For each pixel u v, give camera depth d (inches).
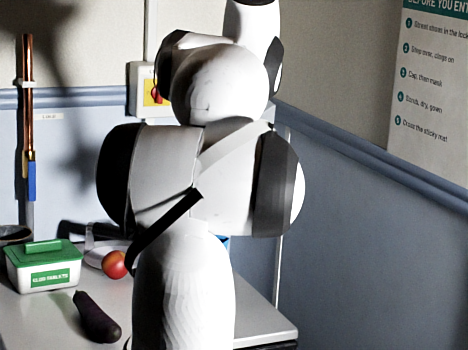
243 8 49.03
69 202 83.72
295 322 79.89
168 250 33.25
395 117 62.85
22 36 77.39
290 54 77.26
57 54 79.15
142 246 33.69
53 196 82.87
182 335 33.82
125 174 33.90
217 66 35.78
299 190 34.49
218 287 33.42
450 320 58.95
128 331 65.44
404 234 63.18
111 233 77.77
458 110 56.36
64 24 78.63
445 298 59.28
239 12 49.14
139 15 81.28
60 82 80.00
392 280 64.99
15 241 74.03
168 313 33.30
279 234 34.85
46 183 82.21
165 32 82.82
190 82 35.80
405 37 61.09
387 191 64.80
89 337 64.19
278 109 79.47
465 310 57.42
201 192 33.63
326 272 74.01
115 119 83.24
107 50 80.97
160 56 44.19
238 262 90.82
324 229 73.82
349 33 68.12
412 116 60.96
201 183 33.60
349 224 70.06
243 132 34.59
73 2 78.40
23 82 76.55
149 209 34.05
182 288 32.73
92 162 83.52
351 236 69.91
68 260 71.16
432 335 60.91
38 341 63.18
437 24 57.73
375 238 66.72
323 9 71.50
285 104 78.36
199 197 33.39
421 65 59.62
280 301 82.43
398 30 62.15
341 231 71.28
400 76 61.95
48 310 68.09
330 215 72.74
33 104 79.26
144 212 34.13
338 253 71.96
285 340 67.19
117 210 34.40
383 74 64.24
